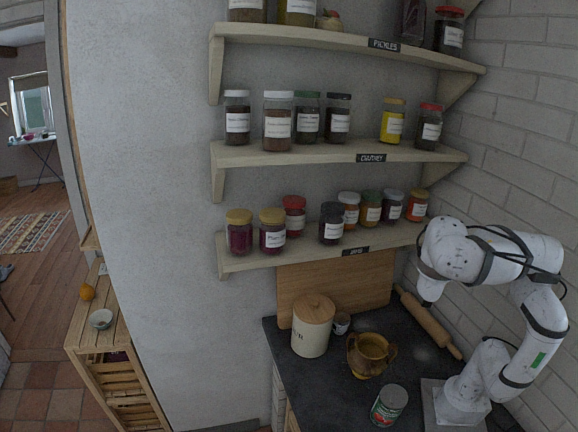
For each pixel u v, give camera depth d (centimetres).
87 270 256.0
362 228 90.2
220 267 76.1
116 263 79.1
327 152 66.0
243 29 48.7
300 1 53.0
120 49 56.3
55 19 88.7
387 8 69.1
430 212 101.0
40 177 433.4
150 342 95.7
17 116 402.1
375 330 100.6
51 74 98.3
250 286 97.3
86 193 69.9
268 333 98.3
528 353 42.3
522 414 62.4
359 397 76.7
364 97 79.6
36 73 379.6
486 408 61.8
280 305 96.4
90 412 137.0
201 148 72.9
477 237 44.1
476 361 59.9
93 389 101.2
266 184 82.8
